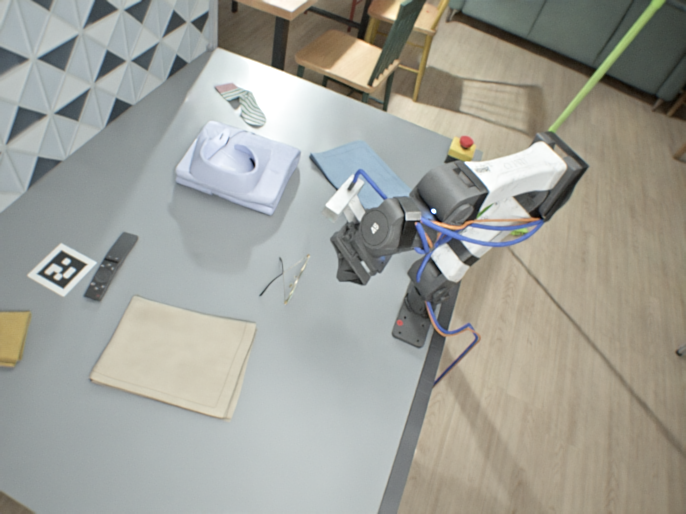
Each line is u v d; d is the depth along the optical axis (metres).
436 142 1.347
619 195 2.620
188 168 1.021
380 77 2.020
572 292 2.063
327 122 1.307
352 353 0.876
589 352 1.871
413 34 3.390
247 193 1.005
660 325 2.043
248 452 0.730
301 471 0.728
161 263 0.918
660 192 2.739
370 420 0.801
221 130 1.111
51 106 0.933
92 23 0.938
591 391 1.754
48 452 0.669
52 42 0.861
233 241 0.986
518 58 3.503
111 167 1.051
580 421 1.664
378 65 1.863
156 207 1.003
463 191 0.605
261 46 2.871
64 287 0.844
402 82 2.911
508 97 3.068
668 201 2.697
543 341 1.862
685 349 1.904
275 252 0.989
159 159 1.095
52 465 0.659
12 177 0.911
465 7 3.464
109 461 0.680
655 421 1.720
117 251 0.892
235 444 0.734
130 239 0.922
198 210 1.020
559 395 1.718
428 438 1.526
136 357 0.787
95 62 1.000
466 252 0.811
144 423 0.726
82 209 0.962
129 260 0.908
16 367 0.736
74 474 0.658
